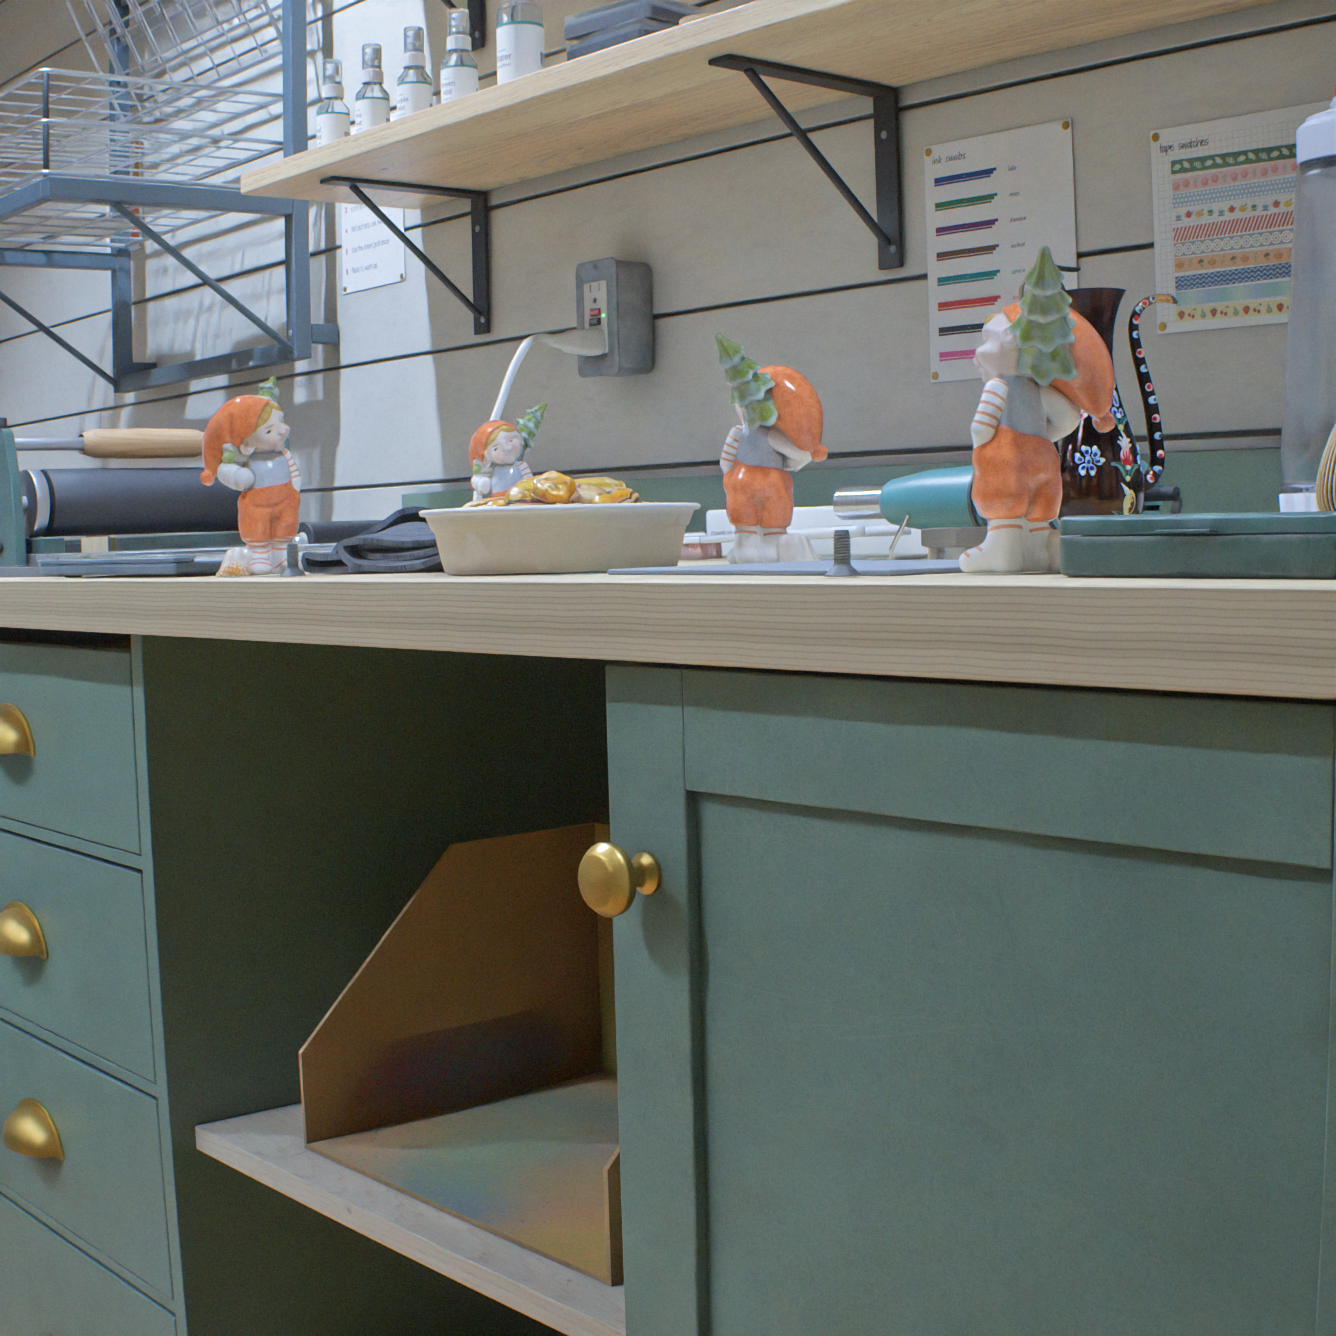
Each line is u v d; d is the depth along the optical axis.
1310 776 0.621
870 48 1.386
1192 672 0.629
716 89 1.514
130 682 1.341
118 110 2.476
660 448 1.773
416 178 1.861
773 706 0.816
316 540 1.737
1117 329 1.378
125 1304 1.443
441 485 2.048
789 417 1.082
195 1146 1.362
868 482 1.550
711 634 0.810
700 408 1.728
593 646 0.871
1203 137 1.305
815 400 1.086
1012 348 0.784
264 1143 1.319
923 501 1.151
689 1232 0.881
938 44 1.375
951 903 0.755
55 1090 1.512
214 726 1.364
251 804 1.386
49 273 2.820
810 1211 0.828
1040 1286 0.730
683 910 0.869
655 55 1.411
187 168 2.456
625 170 1.785
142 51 2.546
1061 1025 0.716
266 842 1.395
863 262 1.563
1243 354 1.298
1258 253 1.279
